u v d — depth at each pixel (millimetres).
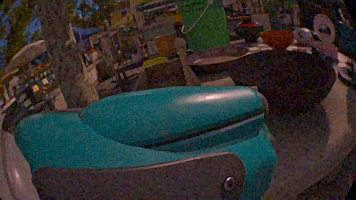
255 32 565
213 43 561
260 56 281
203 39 562
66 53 1952
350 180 315
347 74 181
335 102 159
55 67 1945
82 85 2190
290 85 242
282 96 147
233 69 252
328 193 457
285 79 258
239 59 271
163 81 412
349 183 303
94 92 2384
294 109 158
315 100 135
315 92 126
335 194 390
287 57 260
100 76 4501
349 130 104
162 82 408
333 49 274
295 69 247
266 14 3185
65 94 2114
